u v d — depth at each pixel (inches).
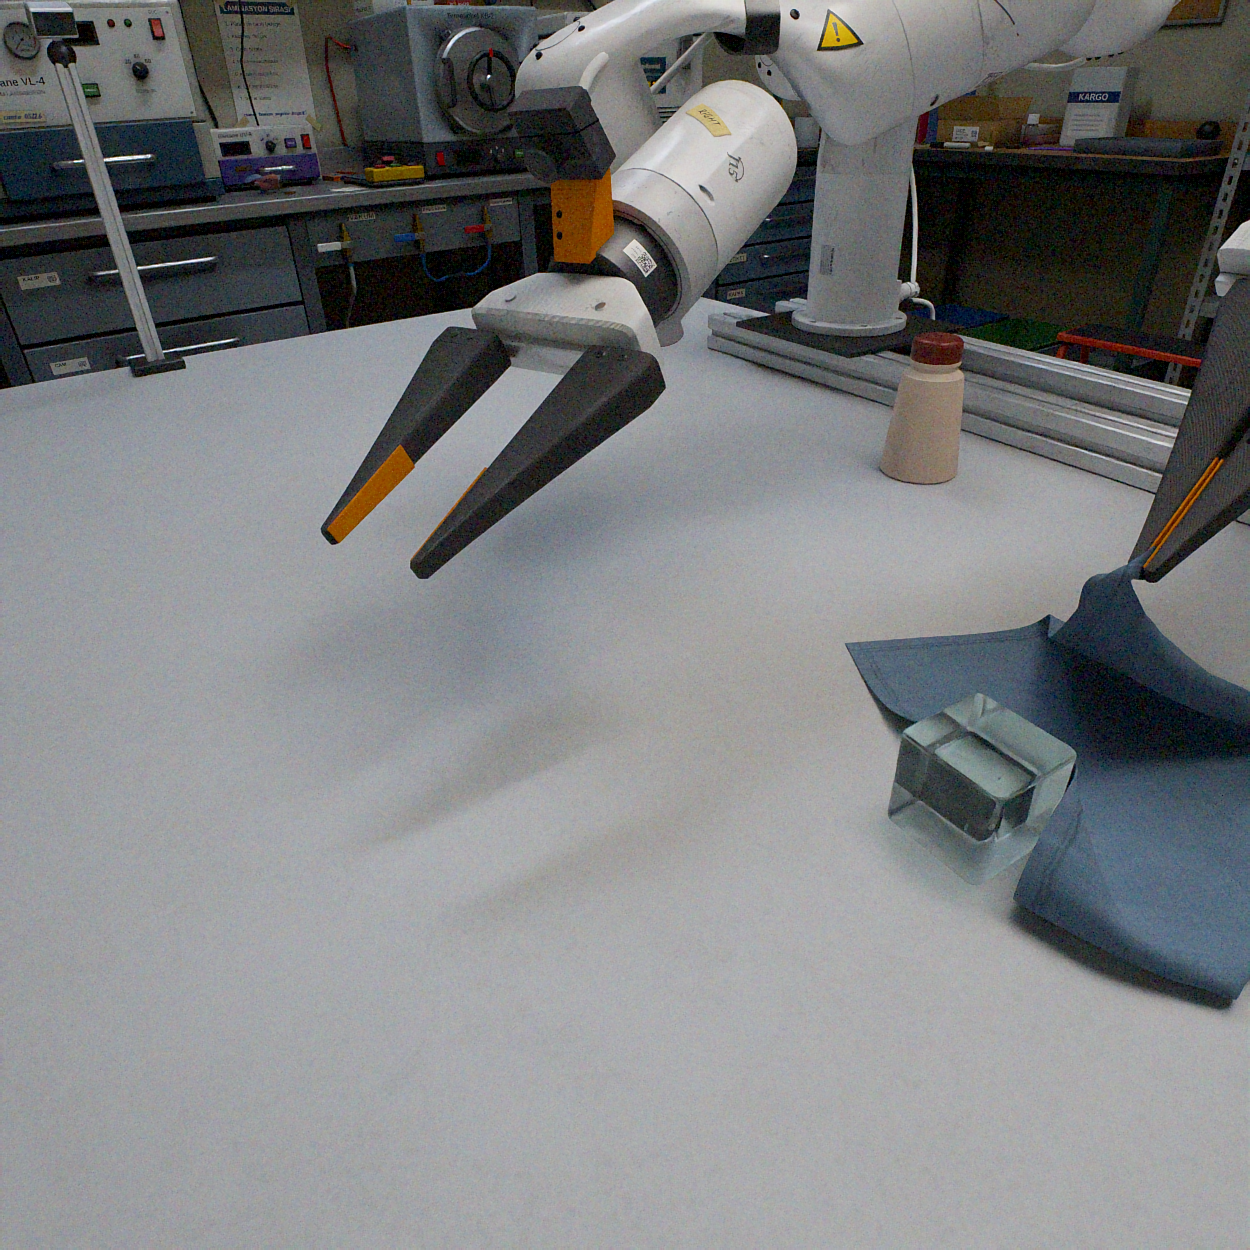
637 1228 9.26
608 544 23.49
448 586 21.77
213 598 21.64
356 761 16.10
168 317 69.87
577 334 15.19
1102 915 11.53
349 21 83.71
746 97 17.19
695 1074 10.74
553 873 13.63
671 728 16.65
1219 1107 10.08
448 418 15.74
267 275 72.79
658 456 29.02
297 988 11.96
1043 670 17.64
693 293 16.60
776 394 34.48
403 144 82.21
